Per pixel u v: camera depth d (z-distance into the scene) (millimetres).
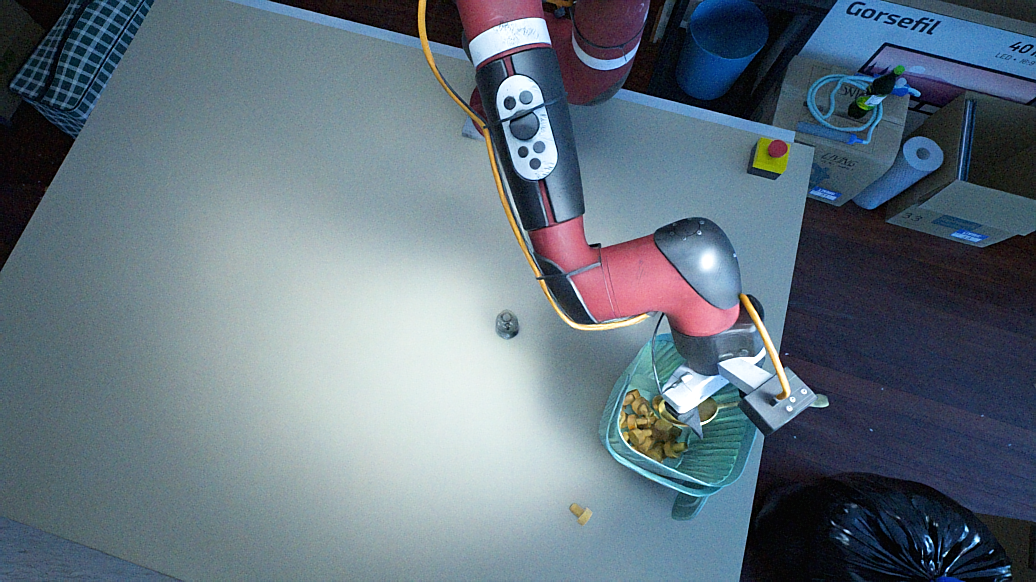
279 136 1324
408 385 1161
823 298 1982
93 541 1089
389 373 1169
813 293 1987
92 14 1834
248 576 1068
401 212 1267
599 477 1107
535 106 561
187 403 1158
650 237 606
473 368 1169
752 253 1227
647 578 1056
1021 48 1643
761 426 611
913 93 1806
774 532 1570
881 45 1785
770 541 1584
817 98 1837
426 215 1264
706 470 934
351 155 1308
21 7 2169
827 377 1907
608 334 1184
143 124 1339
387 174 1293
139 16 1908
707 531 1077
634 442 1070
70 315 1214
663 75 2084
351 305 1210
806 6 1489
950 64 1769
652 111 1327
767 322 1185
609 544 1073
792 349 1935
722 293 585
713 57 1813
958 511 1358
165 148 1320
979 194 1749
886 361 1919
